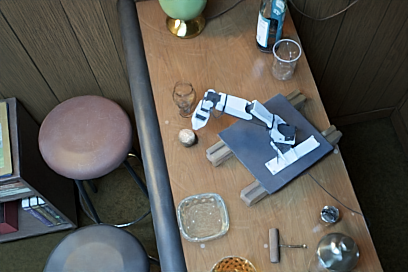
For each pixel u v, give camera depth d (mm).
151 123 1044
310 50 1601
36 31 1228
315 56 1643
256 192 960
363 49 1671
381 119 2268
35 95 1486
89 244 1210
